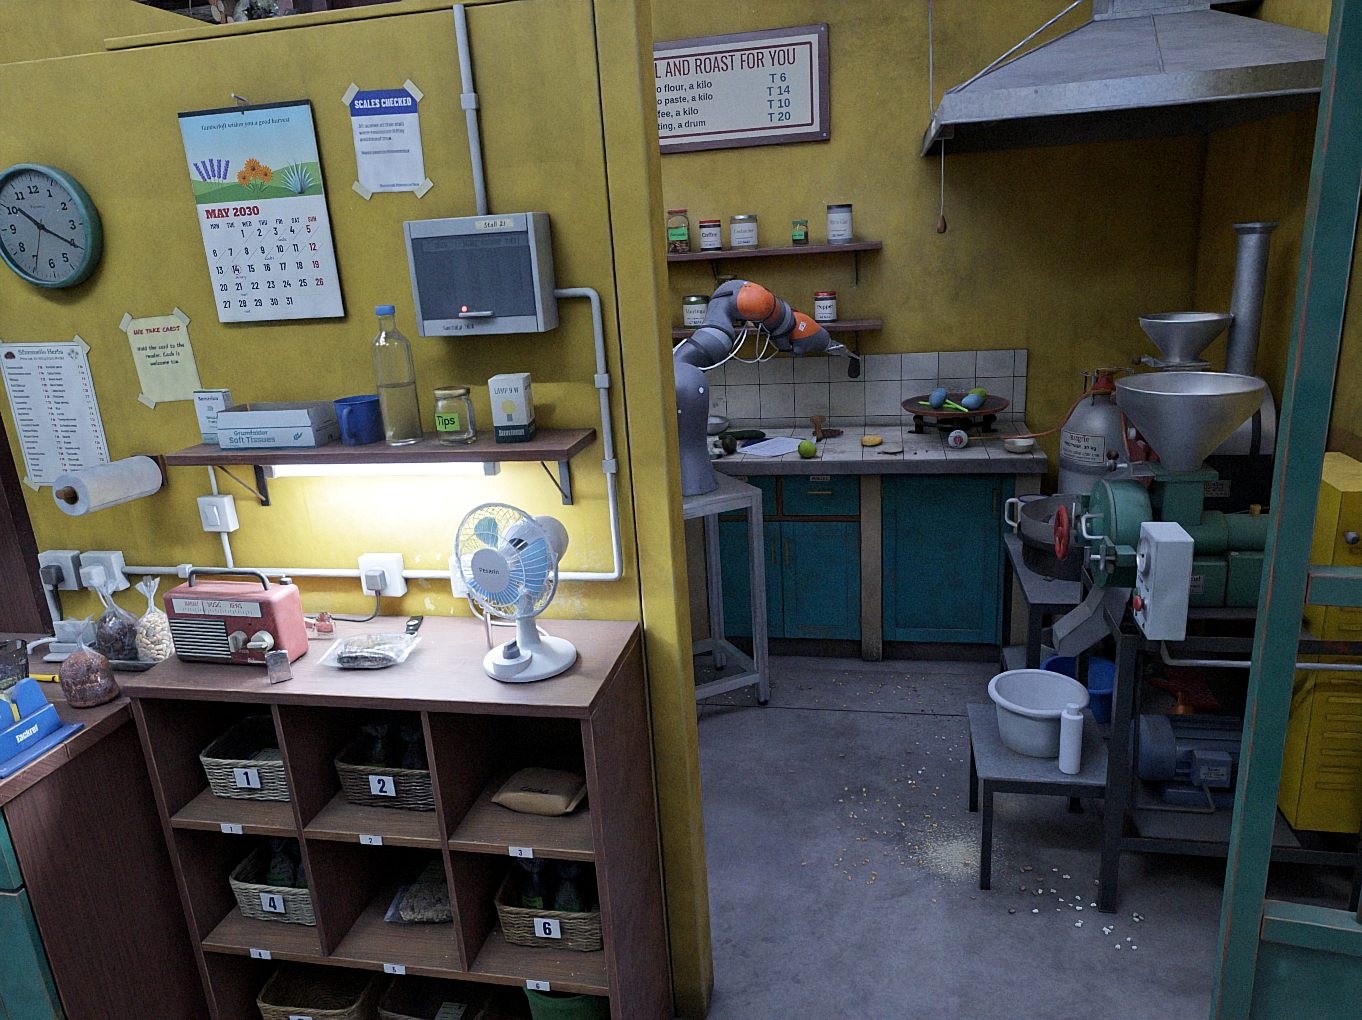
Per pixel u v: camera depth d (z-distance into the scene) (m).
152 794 1.878
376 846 2.005
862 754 3.136
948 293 3.828
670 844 2.001
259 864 2.036
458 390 1.661
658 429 1.736
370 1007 2.050
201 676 1.741
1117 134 3.537
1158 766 2.384
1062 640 2.377
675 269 4.026
